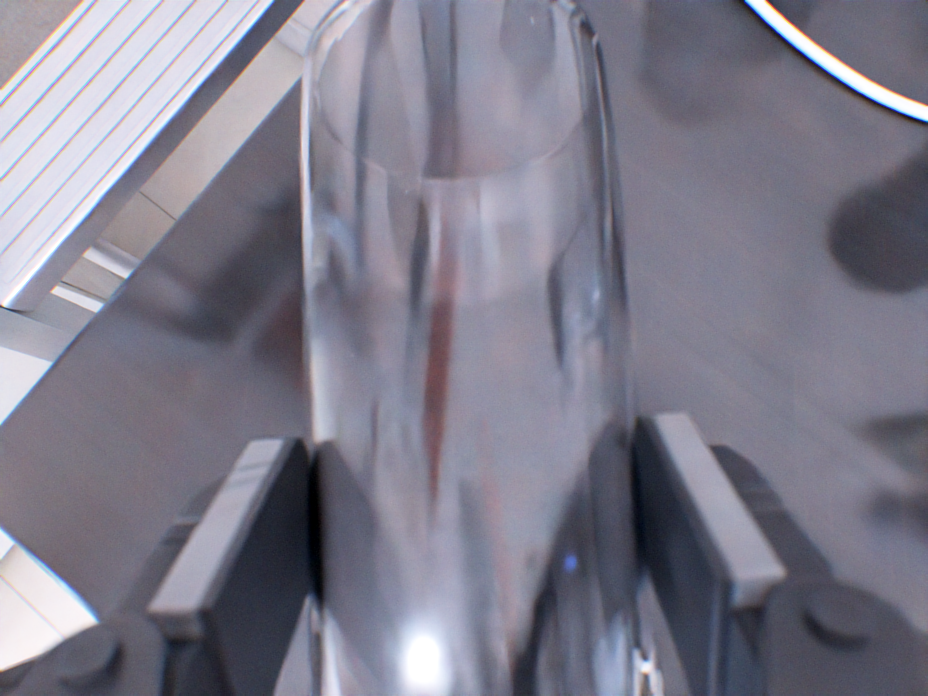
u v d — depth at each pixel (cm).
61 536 18.5
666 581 8.7
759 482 8.6
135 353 19.3
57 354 35.1
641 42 20.0
